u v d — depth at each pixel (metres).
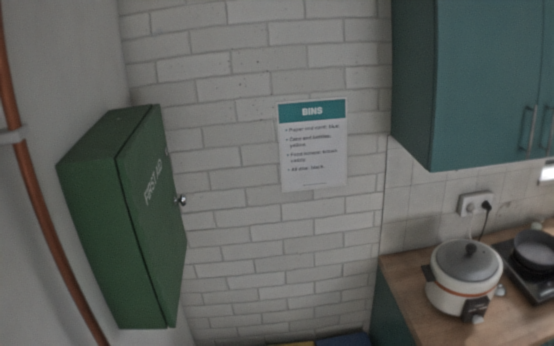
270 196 1.289
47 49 0.572
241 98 1.138
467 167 0.968
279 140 1.203
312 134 1.205
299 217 1.335
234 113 1.156
